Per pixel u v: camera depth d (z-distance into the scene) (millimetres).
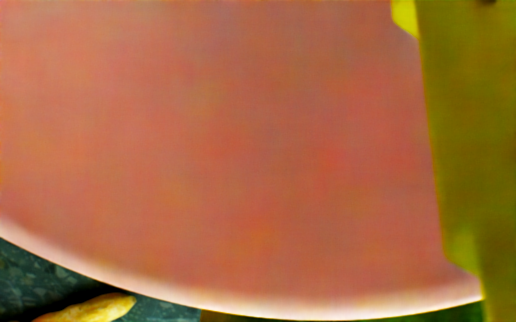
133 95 173
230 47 173
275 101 173
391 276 148
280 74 173
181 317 255
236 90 174
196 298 154
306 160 168
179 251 159
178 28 173
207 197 166
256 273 156
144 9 172
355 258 154
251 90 174
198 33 173
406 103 166
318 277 153
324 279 153
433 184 157
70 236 157
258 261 158
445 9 56
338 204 162
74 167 164
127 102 172
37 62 169
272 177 168
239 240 161
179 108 173
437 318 157
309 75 172
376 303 146
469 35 52
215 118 173
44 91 168
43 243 155
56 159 164
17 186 158
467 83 50
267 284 154
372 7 163
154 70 175
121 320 262
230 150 171
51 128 166
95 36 173
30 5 170
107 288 255
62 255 155
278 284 154
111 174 166
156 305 255
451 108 50
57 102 168
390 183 161
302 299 151
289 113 172
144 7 172
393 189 160
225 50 174
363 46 167
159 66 175
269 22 169
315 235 159
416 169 160
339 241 157
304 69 172
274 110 173
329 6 164
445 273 143
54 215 158
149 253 158
